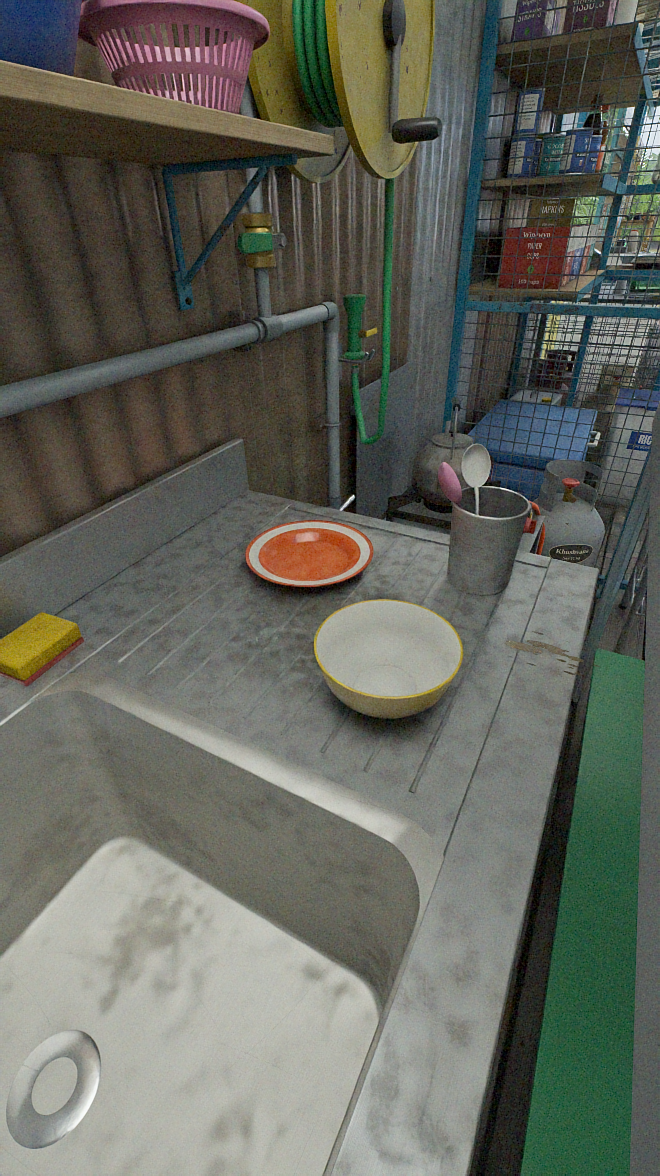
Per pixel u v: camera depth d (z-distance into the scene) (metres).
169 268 0.732
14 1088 0.506
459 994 0.340
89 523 0.694
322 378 1.203
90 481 0.713
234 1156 0.467
